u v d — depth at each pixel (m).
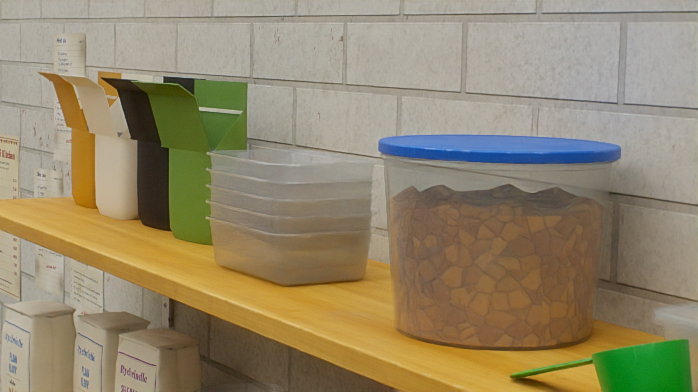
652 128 1.153
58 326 1.923
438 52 1.410
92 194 1.914
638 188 1.170
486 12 1.340
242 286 1.339
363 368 1.070
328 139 1.602
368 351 1.068
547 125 1.268
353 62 1.550
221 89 1.632
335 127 1.588
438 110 1.414
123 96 1.744
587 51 1.218
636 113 1.169
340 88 1.576
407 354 1.060
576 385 0.974
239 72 1.787
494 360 1.046
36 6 2.443
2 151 2.633
